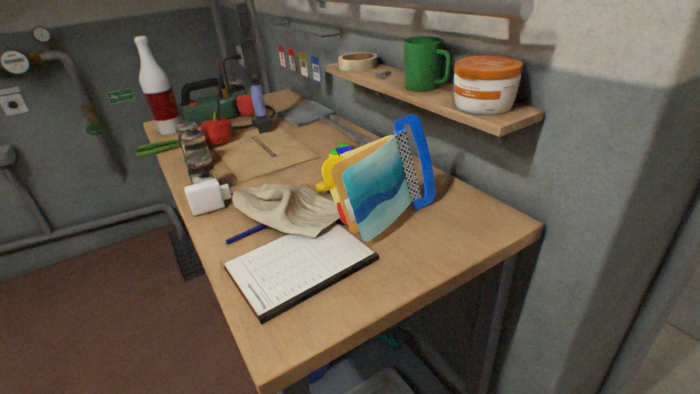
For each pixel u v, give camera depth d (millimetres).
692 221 764
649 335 924
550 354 800
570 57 566
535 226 685
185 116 1194
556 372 804
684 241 788
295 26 1323
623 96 521
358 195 622
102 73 1846
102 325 1693
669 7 447
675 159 599
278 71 1602
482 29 680
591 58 541
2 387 1459
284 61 1343
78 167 1962
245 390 1389
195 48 2016
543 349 813
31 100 1744
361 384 1143
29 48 1665
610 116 545
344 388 1183
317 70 1147
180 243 2185
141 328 1665
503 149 730
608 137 557
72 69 1692
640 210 612
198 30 1987
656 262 818
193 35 1985
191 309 1740
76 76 1711
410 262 627
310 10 1193
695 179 709
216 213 792
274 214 708
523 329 846
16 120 1746
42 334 1670
